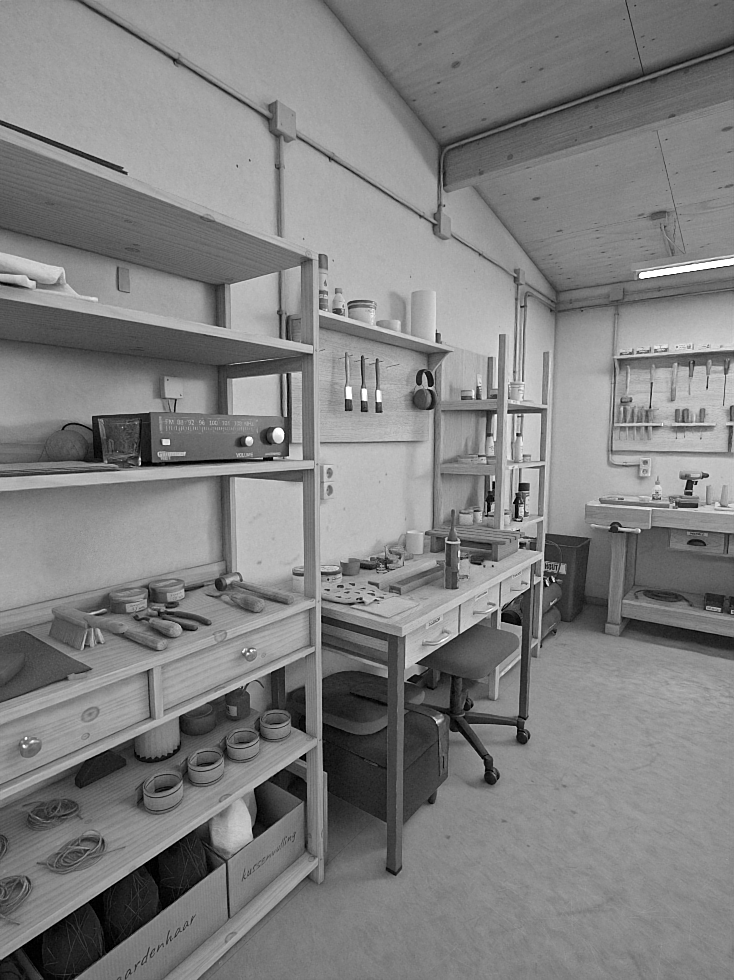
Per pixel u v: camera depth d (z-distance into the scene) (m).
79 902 0.959
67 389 1.265
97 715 0.990
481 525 2.734
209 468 1.133
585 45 1.932
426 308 2.311
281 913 1.441
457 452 2.915
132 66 1.331
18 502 1.195
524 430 3.737
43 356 1.216
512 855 1.645
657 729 2.356
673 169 2.557
